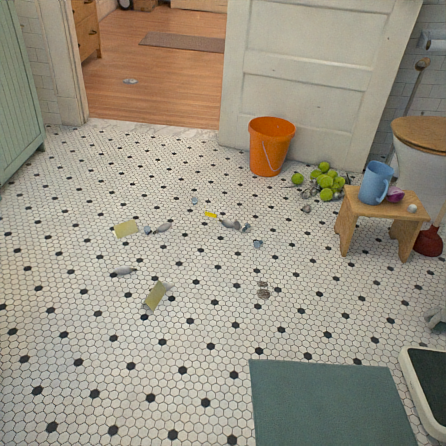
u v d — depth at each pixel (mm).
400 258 1801
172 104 3058
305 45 2094
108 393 1223
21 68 1998
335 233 1912
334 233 1921
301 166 2428
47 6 2225
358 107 2186
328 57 2093
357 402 1251
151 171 2258
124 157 2360
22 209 1900
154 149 2468
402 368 1330
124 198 2029
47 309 1452
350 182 2272
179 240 1798
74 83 2477
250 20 2106
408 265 1777
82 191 2051
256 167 2273
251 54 2187
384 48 1991
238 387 1263
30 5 2235
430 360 1320
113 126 2665
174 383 1259
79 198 2001
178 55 4069
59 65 2402
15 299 1480
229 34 2165
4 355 1305
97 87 3205
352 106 2192
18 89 1983
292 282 1639
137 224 1869
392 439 1177
